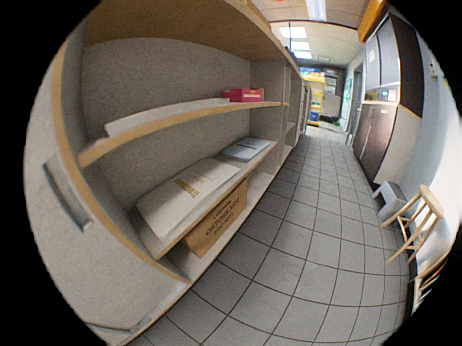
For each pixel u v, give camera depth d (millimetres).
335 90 3414
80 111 80
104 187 156
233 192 489
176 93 331
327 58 2579
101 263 82
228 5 108
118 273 112
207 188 368
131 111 227
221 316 269
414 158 412
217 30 221
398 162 584
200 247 386
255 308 307
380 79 613
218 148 618
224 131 618
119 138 109
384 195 610
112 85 147
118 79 154
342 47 1545
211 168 464
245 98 409
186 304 292
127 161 259
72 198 58
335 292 296
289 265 472
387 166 681
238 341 166
